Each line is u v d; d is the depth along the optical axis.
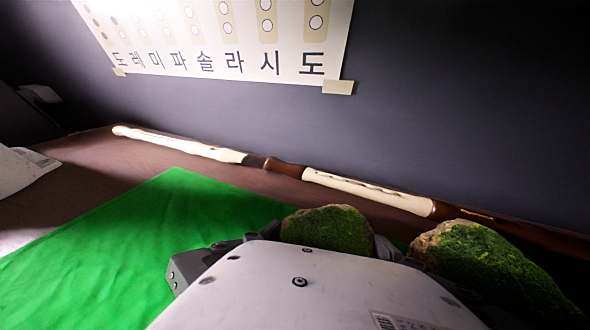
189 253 0.102
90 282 0.140
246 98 0.254
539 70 0.126
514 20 0.116
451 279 0.119
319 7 0.150
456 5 0.121
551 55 0.119
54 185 0.242
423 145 0.196
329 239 0.141
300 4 0.154
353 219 0.158
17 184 0.232
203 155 0.292
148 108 0.388
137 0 0.216
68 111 0.637
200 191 0.230
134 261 0.154
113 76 0.358
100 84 0.403
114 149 0.331
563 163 0.156
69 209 0.205
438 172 0.211
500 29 0.120
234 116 0.291
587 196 0.166
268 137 0.292
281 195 0.224
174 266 0.089
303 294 0.054
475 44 0.130
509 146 0.164
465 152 0.183
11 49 0.471
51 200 0.218
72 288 0.136
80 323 0.119
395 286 0.065
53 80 0.499
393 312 0.050
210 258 0.103
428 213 0.180
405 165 0.223
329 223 0.154
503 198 0.200
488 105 0.150
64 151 0.324
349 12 0.144
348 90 0.186
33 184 0.244
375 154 0.230
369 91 0.181
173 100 0.330
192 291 0.055
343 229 0.150
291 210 0.202
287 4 0.158
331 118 0.220
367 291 0.059
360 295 0.056
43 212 0.202
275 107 0.244
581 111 0.131
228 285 0.057
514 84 0.135
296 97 0.220
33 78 0.553
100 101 0.466
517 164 0.171
